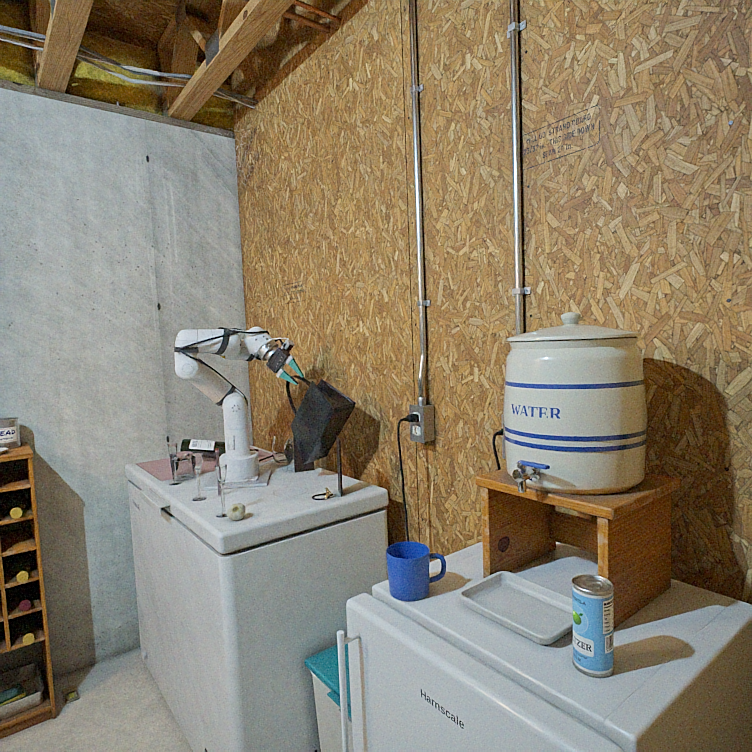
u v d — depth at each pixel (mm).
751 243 860
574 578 720
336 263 1844
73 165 2045
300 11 1901
